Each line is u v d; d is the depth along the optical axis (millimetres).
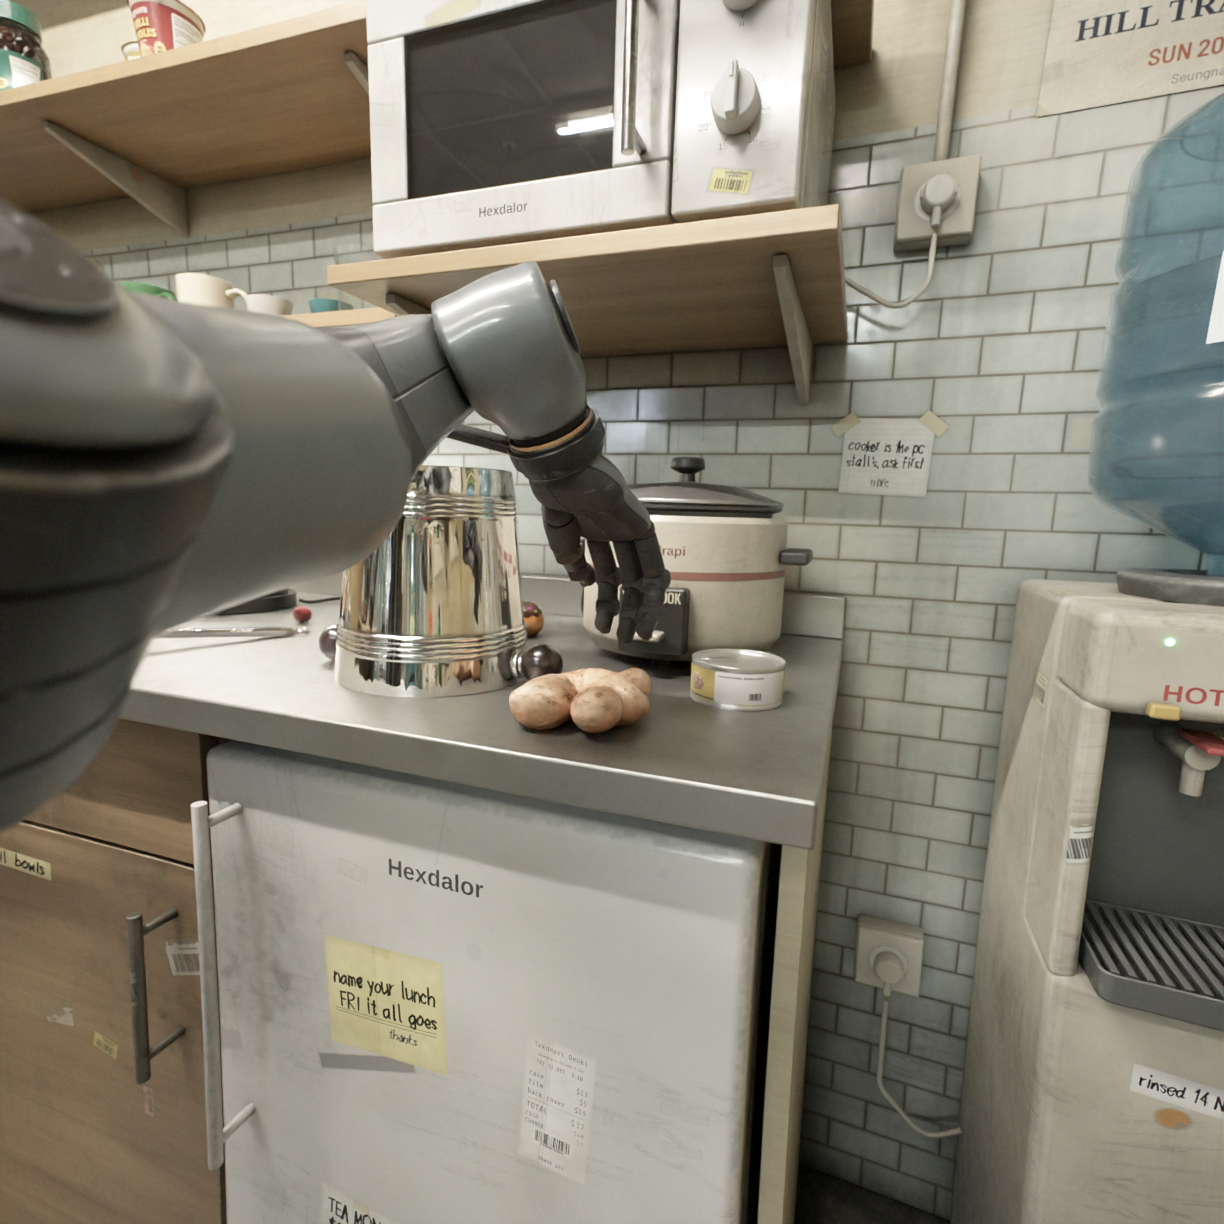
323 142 1070
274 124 1026
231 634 800
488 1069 541
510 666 645
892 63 845
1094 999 600
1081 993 603
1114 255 792
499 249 651
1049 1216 637
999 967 784
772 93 569
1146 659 554
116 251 1333
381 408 191
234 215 1224
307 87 934
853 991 1009
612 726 503
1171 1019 582
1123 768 654
